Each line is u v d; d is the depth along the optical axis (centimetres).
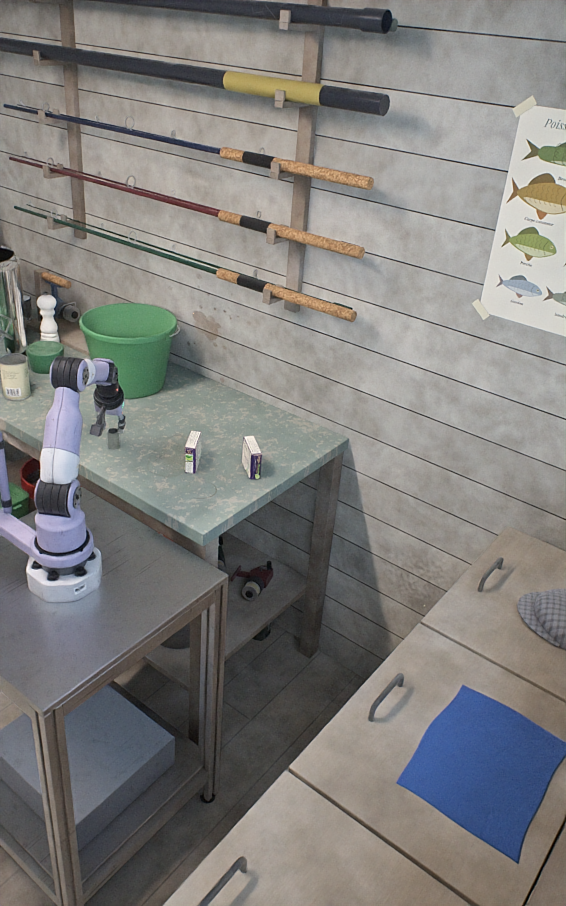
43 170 224.1
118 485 178.0
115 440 190.0
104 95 214.9
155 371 212.9
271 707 224.7
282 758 210.0
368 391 195.2
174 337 233.8
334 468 206.2
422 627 150.3
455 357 176.0
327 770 121.0
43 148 239.7
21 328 229.7
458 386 178.3
